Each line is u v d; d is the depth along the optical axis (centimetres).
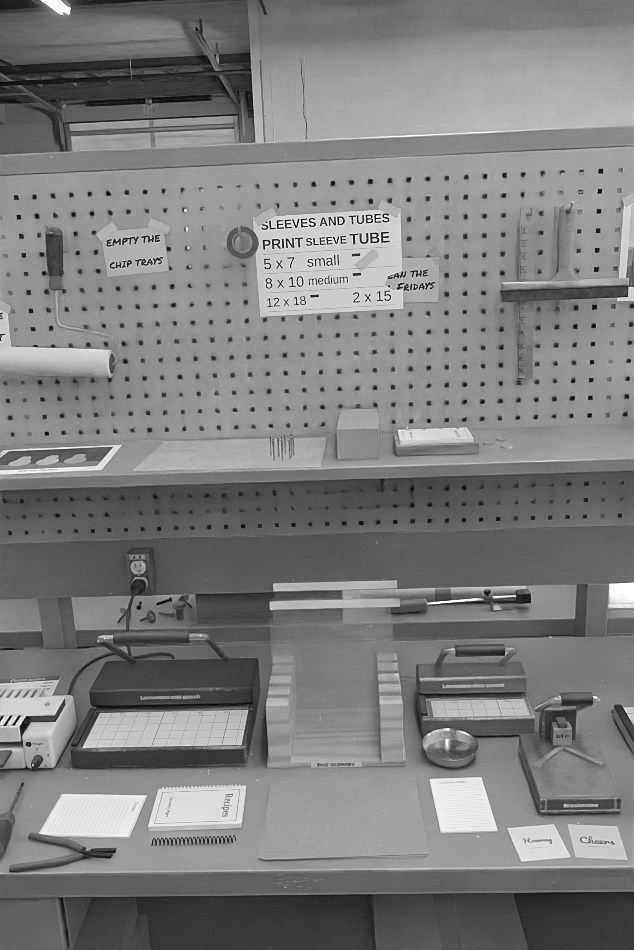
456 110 1089.2
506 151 172.2
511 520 193.4
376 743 160.4
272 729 153.4
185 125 1543.9
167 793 149.1
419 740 162.9
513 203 174.9
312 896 214.1
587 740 153.7
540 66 1072.2
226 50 1345.0
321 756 157.2
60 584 201.1
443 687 167.8
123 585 200.7
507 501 192.2
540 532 193.8
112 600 232.0
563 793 139.8
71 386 188.3
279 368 185.7
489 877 130.3
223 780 153.5
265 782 152.4
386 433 187.3
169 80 1525.5
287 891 132.2
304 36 1071.6
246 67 1485.3
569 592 224.7
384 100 1088.7
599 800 139.3
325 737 163.0
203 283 181.3
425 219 176.3
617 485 190.4
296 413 188.3
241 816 142.4
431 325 182.1
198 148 173.9
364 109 1092.4
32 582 201.2
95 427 190.6
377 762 155.3
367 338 183.3
